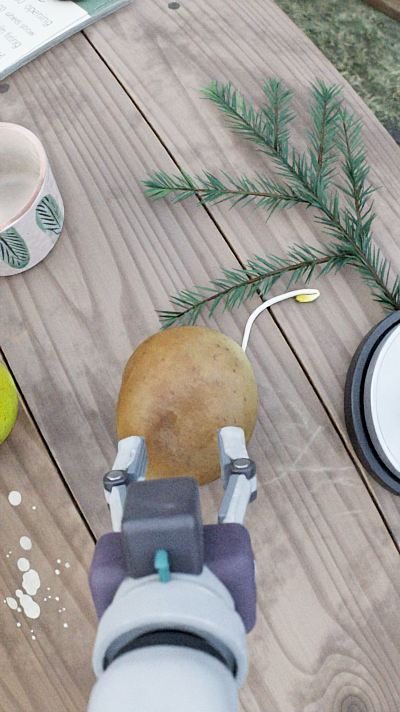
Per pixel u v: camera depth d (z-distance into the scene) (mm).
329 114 377
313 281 373
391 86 1238
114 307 374
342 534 346
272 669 334
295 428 358
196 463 298
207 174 387
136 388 298
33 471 359
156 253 379
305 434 357
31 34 405
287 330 368
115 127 396
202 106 397
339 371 363
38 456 361
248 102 397
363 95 1234
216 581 162
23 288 379
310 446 356
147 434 292
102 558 174
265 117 381
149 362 301
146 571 159
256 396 308
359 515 348
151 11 416
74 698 335
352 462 354
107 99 401
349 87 398
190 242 379
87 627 343
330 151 388
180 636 138
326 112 394
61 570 349
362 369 338
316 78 389
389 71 1247
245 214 382
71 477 358
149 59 407
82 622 343
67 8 408
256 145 390
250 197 384
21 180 383
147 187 387
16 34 405
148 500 164
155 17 415
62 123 399
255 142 391
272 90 386
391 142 389
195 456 296
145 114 398
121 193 387
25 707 334
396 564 342
